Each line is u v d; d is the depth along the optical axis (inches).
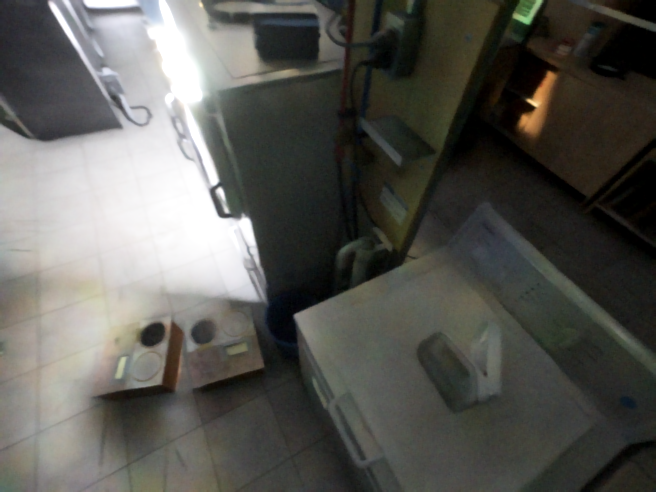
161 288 76.06
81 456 56.25
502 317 37.41
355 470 39.14
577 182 100.52
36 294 73.20
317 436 60.13
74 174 96.50
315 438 59.91
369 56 26.53
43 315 70.43
